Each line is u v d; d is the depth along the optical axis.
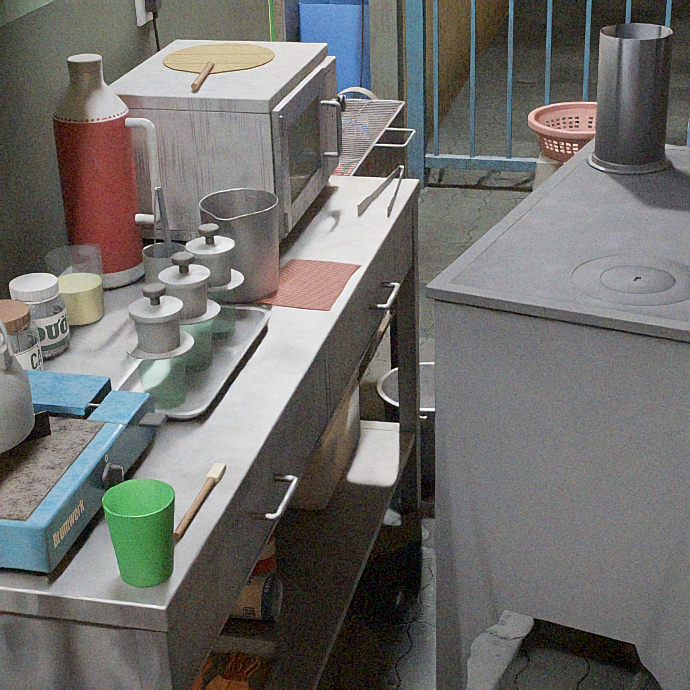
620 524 2.198
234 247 2.084
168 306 1.877
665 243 2.307
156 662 1.559
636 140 2.610
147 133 2.239
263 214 2.198
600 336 2.079
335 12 5.001
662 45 2.544
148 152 2.254
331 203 2.675
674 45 6.820
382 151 3.176
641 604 2.242
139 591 1.546
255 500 1.850
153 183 2.275
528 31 7.190
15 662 1.620
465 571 2.382
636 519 2.181
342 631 2.701
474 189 5.003
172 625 1.553
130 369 2.006
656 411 2.087
